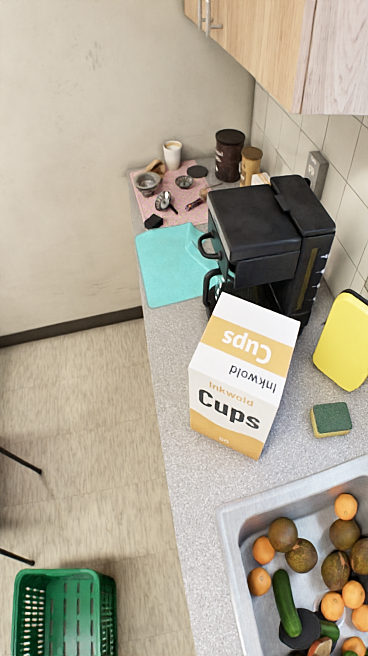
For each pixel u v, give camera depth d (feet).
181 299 3.375
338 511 2.472
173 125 4.571
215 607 1.910
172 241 3.877
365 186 2.564
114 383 6.275
